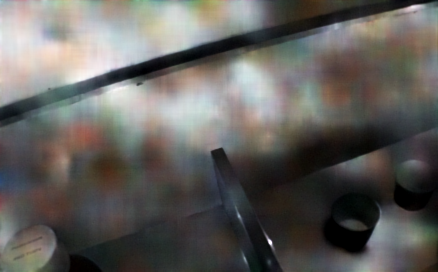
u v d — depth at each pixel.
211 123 0.312
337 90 0.331
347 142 0.376
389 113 0.370
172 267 0.324
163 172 0.328
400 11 0.306
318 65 0.308
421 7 0.308
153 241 0.351
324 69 0.313
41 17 0.241
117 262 0.337
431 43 0.331
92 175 0.307
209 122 0.311
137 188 0.330
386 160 0.384
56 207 0.316
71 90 0.352
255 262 0.253
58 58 0.258
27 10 0.236
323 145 0.368
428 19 0.313
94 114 0.275
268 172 0.367
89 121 0.277
